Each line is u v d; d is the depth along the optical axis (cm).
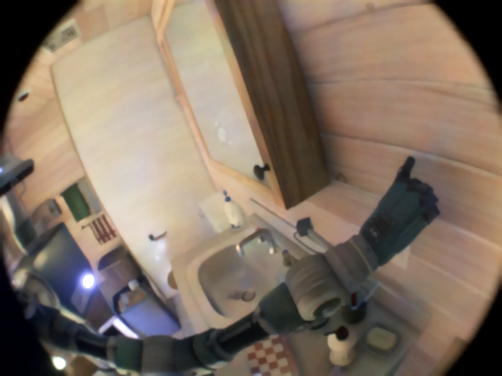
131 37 133.5
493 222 21.2
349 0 26.5
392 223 26.3
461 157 24.5
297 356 54.5
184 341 33.5
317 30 37.0
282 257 91.9
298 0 35.1
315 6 33.1
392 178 40.7
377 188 45.8
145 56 144.9
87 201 233.5
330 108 47.0
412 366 53.5
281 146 50.3
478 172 22.2
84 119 136.6
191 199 195.8
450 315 34.5
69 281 41.3
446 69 20.1
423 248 39.1
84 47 116.4
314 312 26.7
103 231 243.2
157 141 170.2
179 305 197.8
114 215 167.7
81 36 96.6
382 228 27.1
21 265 31.2
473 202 24.7
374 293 59.7
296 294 28.5
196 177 192.9
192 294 89.6
